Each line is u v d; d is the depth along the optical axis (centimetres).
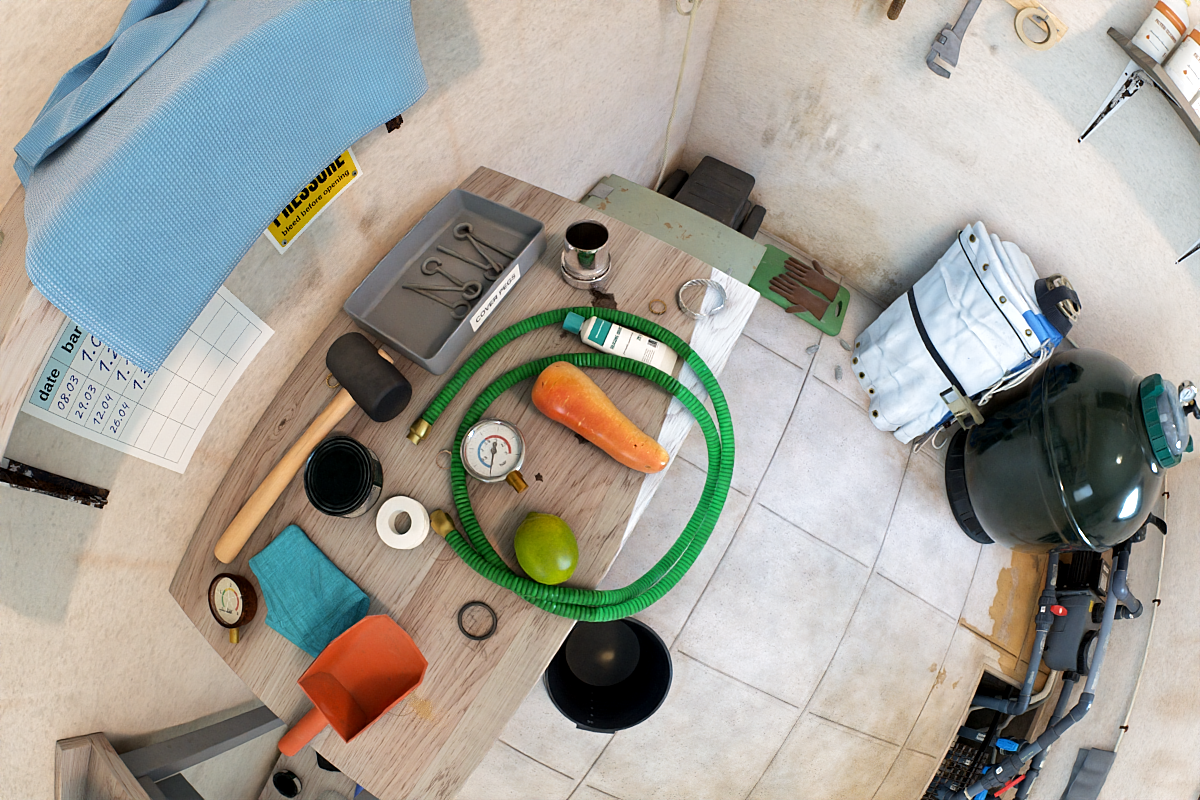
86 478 23.1
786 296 145.3
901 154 98.2
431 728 36.2
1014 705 96.1
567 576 38.6
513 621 40.2
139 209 7.8
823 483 129.5
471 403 46.8
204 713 49.8
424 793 33.6
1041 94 51.4
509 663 38.9
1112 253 64.9
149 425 29.4
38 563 17.6
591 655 111.8
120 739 28.5
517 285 51.6
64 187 6.3
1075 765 64.2
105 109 8.4
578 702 94.7
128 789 21.1
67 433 20.0
